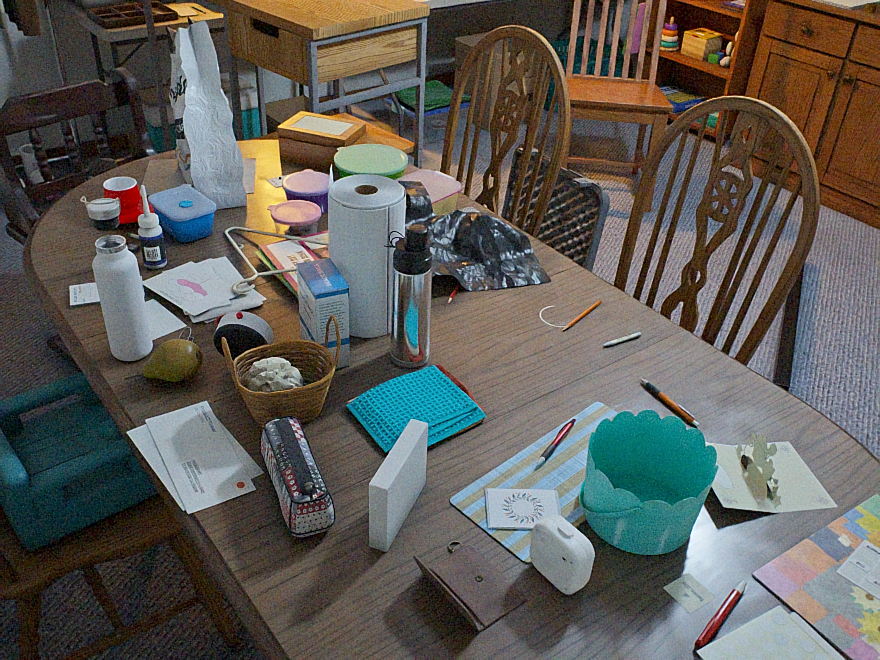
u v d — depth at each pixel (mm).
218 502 1267
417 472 1256
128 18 3323
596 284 1841
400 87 2936
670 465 1318
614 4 4991
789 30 3850
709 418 1481
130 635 1740
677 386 1553
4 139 2368
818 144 3925
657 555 1221
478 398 1499
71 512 1557
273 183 2180
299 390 1350
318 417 1438
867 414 2718
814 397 2779
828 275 3452
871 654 1096
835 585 1186
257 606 1119
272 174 2230
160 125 3646
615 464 1338
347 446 1382
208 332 1628
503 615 1123
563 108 2095
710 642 1105
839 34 3673
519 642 1092
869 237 3749
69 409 1755
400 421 1399
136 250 1866
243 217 2023
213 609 1836
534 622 1118
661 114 3637
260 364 1381
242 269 1826
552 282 1839
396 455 1187
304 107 4412
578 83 3877
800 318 3173
